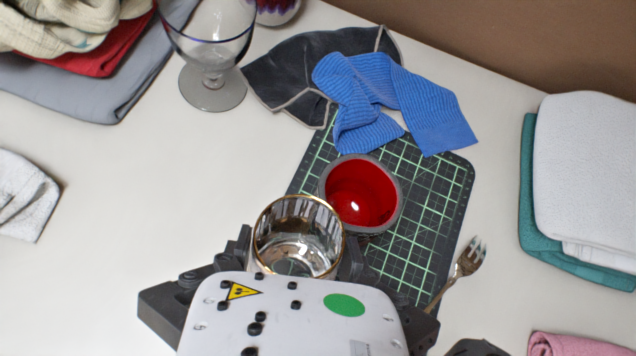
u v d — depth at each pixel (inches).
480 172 23.51
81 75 19.58
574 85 26.24
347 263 11.10
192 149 20.26
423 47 25.70
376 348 7.20
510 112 25.45
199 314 7.35
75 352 16.52
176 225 18.90
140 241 18.34
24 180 17.30
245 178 20.35
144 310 8.42
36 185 17.11
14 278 16.95
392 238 20.84
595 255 20.61
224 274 8.68
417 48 25.57
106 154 19.30
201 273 9.45
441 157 23.13
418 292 20.19
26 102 19.34
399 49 24.96
